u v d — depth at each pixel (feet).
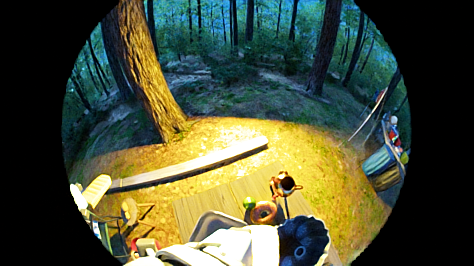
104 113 7.592
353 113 7.612
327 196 2.745
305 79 13.715
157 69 3.014
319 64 7.173
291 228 0.788
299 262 0.395
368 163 2.495
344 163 3.650
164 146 4.655
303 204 0.999
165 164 3.953
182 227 0.816
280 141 4.932
